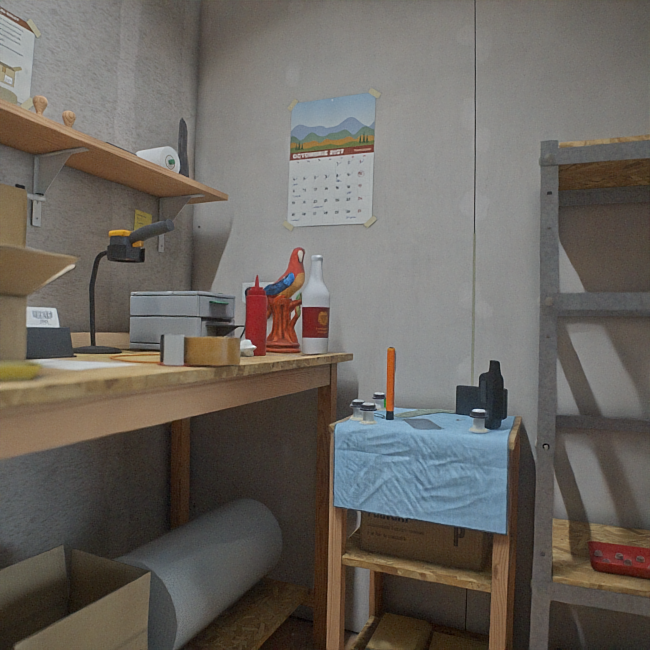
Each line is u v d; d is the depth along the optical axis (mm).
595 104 1396
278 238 1771
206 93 1899
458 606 1517
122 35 1566
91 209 1478
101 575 1105
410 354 1588
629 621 1341
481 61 1517
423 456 1172
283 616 1413
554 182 1070
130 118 1609
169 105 1775
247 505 1585
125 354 1285
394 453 1197
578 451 1401
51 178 1289
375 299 1634
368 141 1649
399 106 1613
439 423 1308
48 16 1324
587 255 1400
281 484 1752
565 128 1426
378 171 1637
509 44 1486
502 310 1485
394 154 1617
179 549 1266
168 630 1141
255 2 1825
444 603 1533
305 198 1732
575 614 1393
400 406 1597
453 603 1523
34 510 1316
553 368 1066
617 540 1247
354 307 1661
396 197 1613
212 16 1896
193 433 1895
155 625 1155
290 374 1314
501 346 1485
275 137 1783
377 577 1567
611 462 1368
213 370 934
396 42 1620
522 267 1466
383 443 1208
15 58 1242
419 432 1185
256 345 1334
